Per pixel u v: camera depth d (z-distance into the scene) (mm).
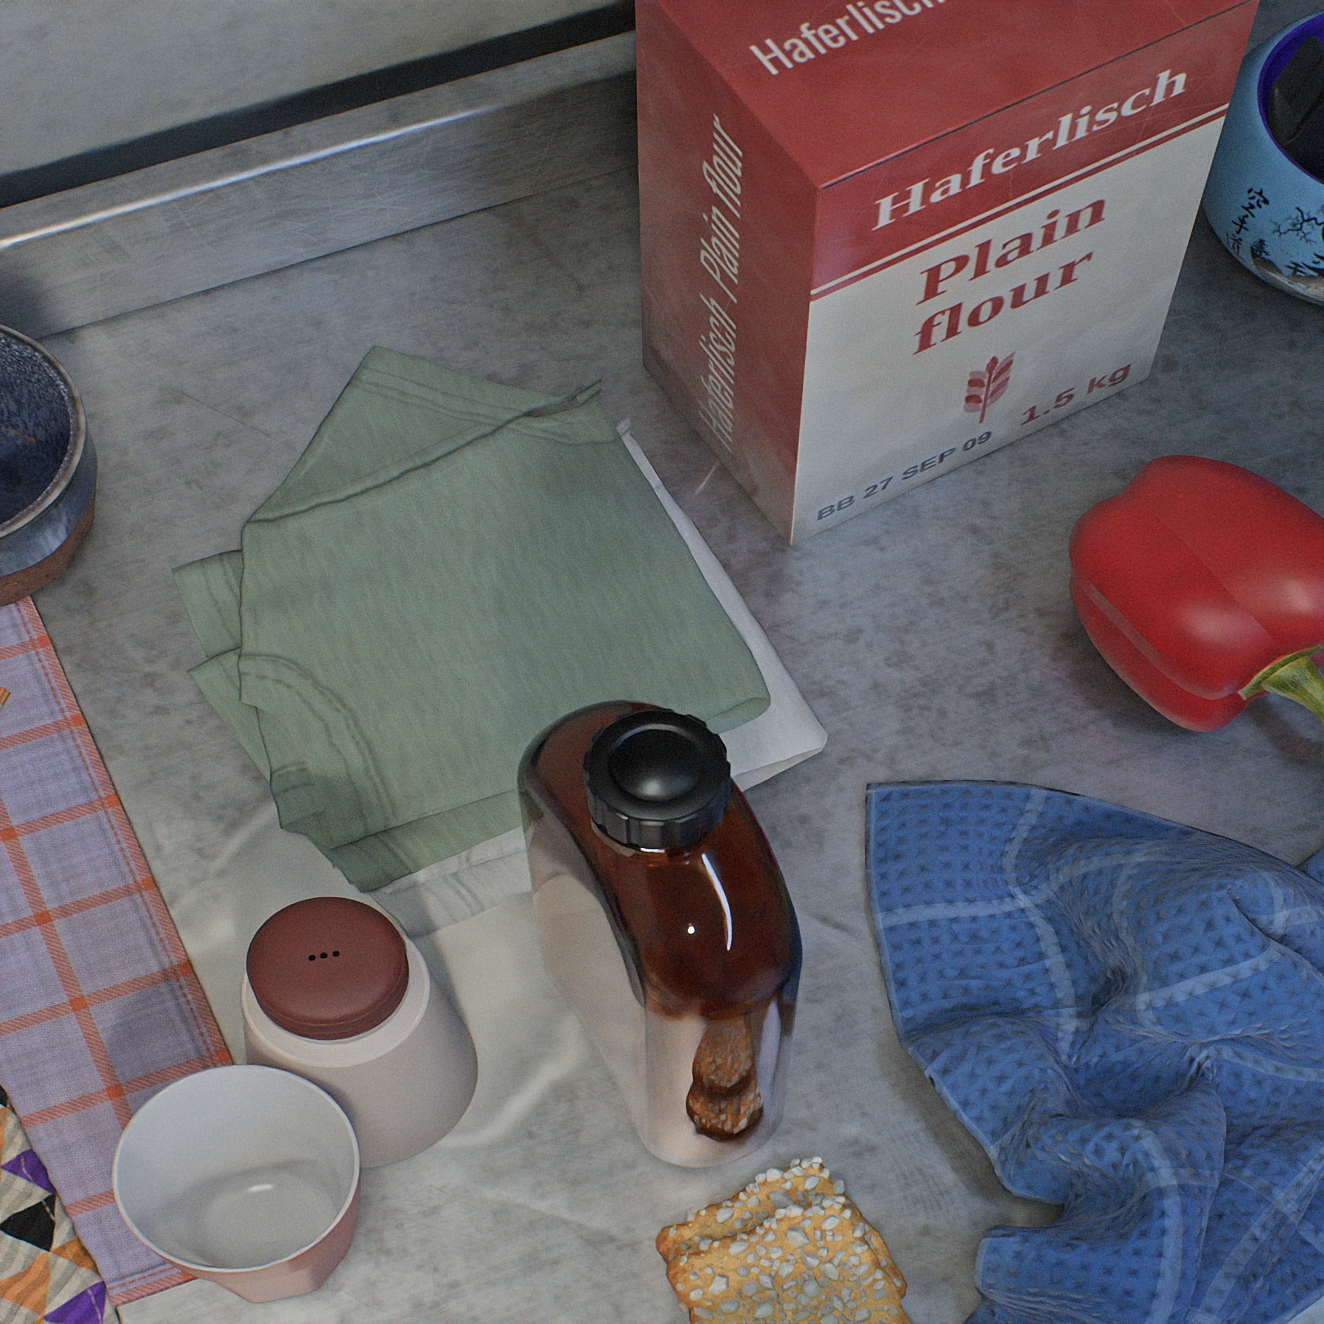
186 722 926
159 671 934
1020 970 897
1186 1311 813
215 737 925
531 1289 854
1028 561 959
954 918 898
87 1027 879
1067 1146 830
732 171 813
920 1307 855
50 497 877
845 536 961
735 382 912
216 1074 795
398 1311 850
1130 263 904
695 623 922
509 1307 851
